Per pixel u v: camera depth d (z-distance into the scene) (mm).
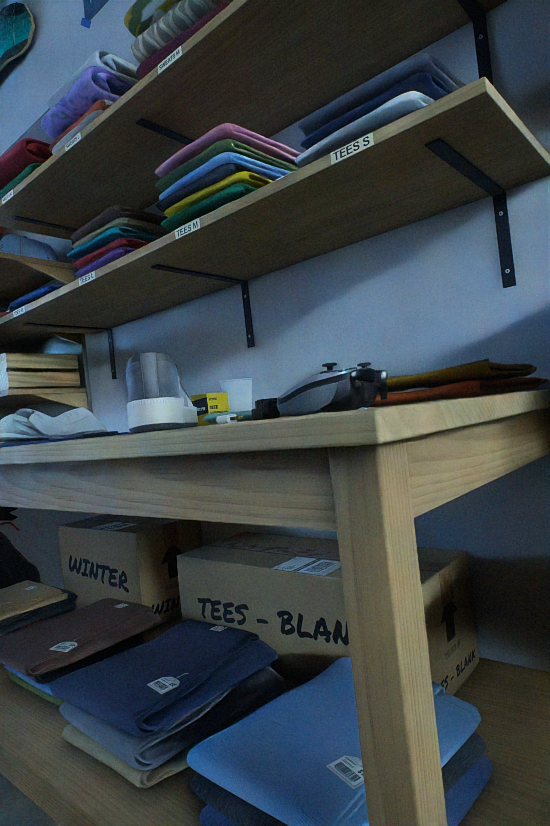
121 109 1167
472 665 998
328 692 787
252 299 1422
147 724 759
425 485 451
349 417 355
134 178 1489
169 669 892
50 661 1028
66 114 1301
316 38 1011
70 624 1196
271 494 459
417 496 438
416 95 744
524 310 979
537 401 630
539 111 944
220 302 1503
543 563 983
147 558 1398
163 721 763
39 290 1502
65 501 700
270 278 1376
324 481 421
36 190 1498
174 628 1086
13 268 1904
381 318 1173
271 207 948
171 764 786
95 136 1261
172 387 676
